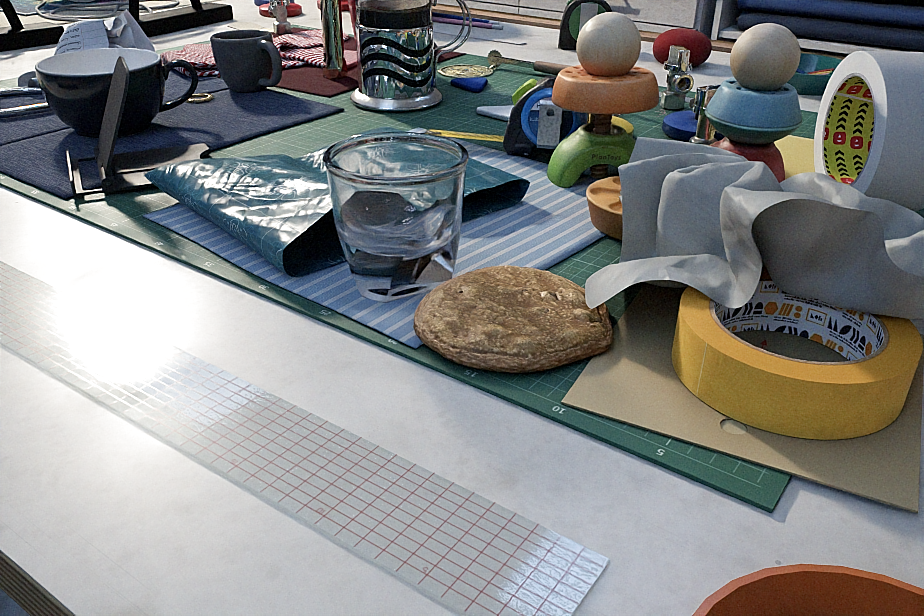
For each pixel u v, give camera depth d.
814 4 2.122
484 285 0.444
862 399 0.339
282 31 1.113
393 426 0.360
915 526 0.310
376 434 0.355
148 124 0.725
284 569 0.287
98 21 0.841
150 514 0.310
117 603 0.273
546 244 0.521
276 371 0.397
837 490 0.327
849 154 0.600
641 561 0.293
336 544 0.298
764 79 0.552
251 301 0.459
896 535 0.305
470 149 0.688
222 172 0.543
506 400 0.377
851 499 0.322
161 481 0.327
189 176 0.546
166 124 0.738
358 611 0.272
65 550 0.294
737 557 0.295
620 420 0.360
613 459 0.342
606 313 0.432
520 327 0.407
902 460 0.337
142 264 0.498
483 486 0.326
